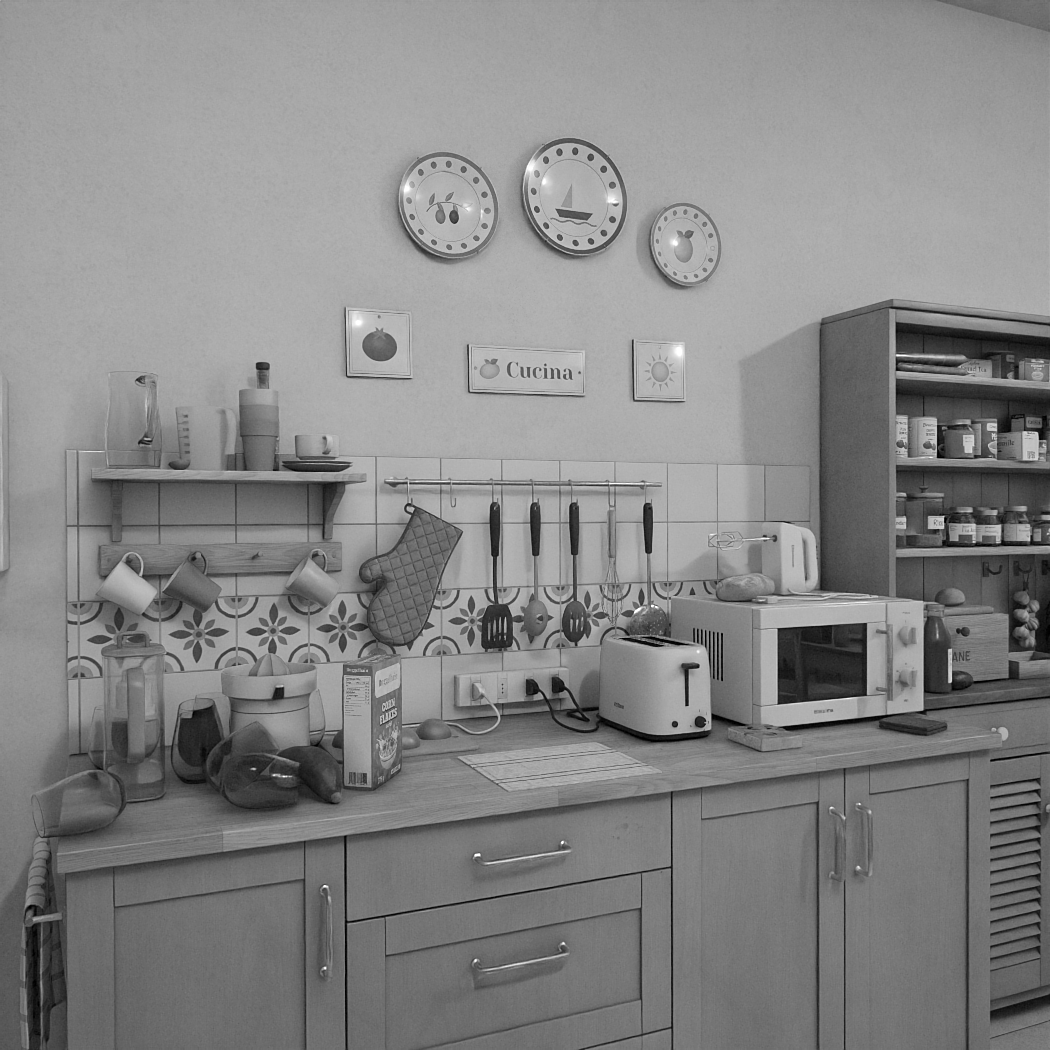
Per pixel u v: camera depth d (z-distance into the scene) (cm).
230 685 170.0
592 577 236.8
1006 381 257.5
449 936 160.3
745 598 220.0
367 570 207.7
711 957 181.5
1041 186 298.7
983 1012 208.6
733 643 214.6
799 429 262.6
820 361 265.3
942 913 204.5
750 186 255.7
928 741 200.2
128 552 193.5
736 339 254.3
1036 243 298.0
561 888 168.4
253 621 204.7
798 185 261.9
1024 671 257.6
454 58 222.8
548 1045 167.6
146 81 196.7
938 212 282.0
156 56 197.4
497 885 163.6
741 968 184.2
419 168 217.5
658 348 243.8
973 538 258.0
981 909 208.2
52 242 190.1
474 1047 162.2
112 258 194.4
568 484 229.5
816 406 264.8
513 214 228.9
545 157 230.0
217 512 201.8
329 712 211.4
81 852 136.3
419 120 219.6
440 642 221.2
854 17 269.1
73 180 191.5
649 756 188.5
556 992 168.8
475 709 224.9
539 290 231.7
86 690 192.2
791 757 187.3
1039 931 249.7
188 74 199.9
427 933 158.8
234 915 147.2
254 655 204.8
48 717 190.4
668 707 199.8
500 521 227.0
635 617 234.3
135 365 196.3
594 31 237.0
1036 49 297.4
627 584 240.5
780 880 187.7
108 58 193.9
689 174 248.2
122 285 195.2
